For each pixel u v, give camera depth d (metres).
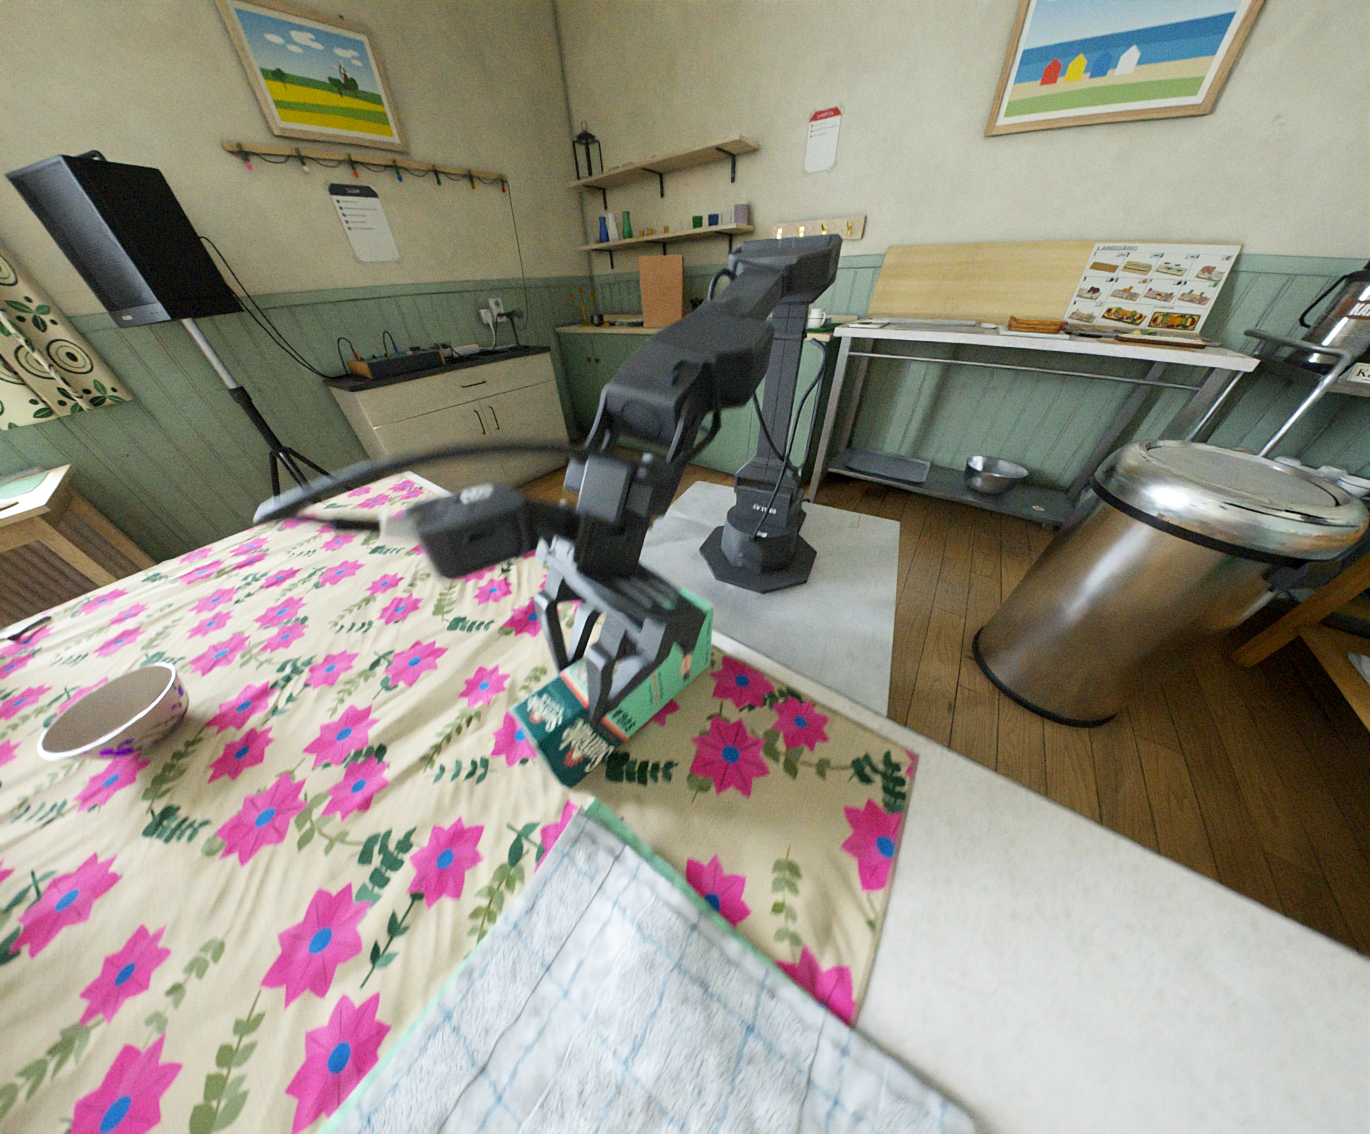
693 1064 0.160
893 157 1.437
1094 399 1.456
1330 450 1.104
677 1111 0.150
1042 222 1.288
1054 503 1.583
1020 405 1.622
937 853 0.233
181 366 1.330
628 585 0.204
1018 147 1.221
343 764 0.298
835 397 1.616
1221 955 0.177
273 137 1.290
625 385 0.193
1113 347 1.012
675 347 0.207
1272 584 0.597
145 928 0.210
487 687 0.355
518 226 2.138
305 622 0.438
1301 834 0.716
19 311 0.982
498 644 0.399
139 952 0.200
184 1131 0.148
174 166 1.137
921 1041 0.170
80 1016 0.176
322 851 0.248
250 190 1.300
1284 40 0.797
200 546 1.550
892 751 0.288
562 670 0.269
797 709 0.322
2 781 0.283
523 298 2.324
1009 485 1.579
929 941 0.200
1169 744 0.914
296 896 0.227
